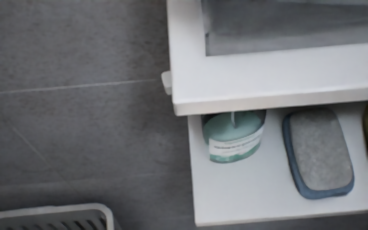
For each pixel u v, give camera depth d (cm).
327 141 53.4
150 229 125.4
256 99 26.6
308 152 53.0
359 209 53.4
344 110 58.2
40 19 43.3
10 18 42.9
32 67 50.5
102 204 100.4
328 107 58.5
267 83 26.5
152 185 90.8
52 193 91.1
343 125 57.4
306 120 54.5
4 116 60.6
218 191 54.9
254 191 54.7
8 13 42.2
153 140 70.8
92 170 80.9
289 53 27.2
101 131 66.6
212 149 52.0
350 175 51.9
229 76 26.8
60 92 55.8
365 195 53.9
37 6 41.6
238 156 54.0
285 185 54.8
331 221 131.9
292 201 54.1
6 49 47.2
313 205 53.8
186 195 98.6
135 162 78.8
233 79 26.7
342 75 26.4
